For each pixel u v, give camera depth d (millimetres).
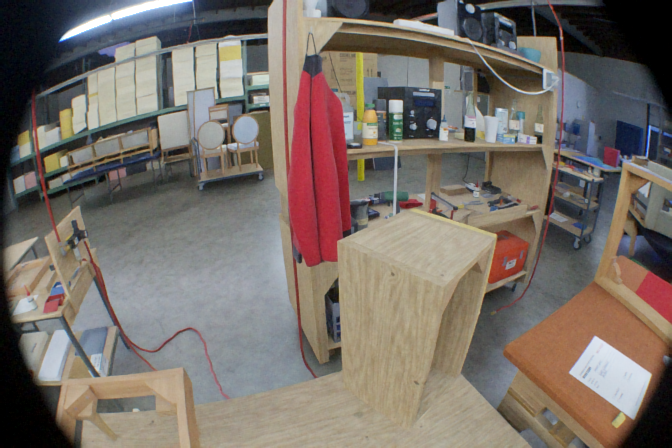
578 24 5699
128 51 5837
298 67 1046
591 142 7768
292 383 1674
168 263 2929
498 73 2096
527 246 2182
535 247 2179
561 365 638
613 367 569
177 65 6754
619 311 773
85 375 1198
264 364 1804
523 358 694
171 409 537
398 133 1430
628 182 772
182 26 7194
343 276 655
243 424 695
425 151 1467
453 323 765
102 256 3044
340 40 1437
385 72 10372
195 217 4094
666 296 764
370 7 9204
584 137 7742
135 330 1966
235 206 4429
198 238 3469
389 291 571
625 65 6468
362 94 4811
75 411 425
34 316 844
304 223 1133
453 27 1336
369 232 666
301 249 1169
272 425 702
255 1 7256
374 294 604
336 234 1191
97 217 4366
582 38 6501
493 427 650
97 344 1457
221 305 2339
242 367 1767
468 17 1282
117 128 7691
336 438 672
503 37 1429
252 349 1919
